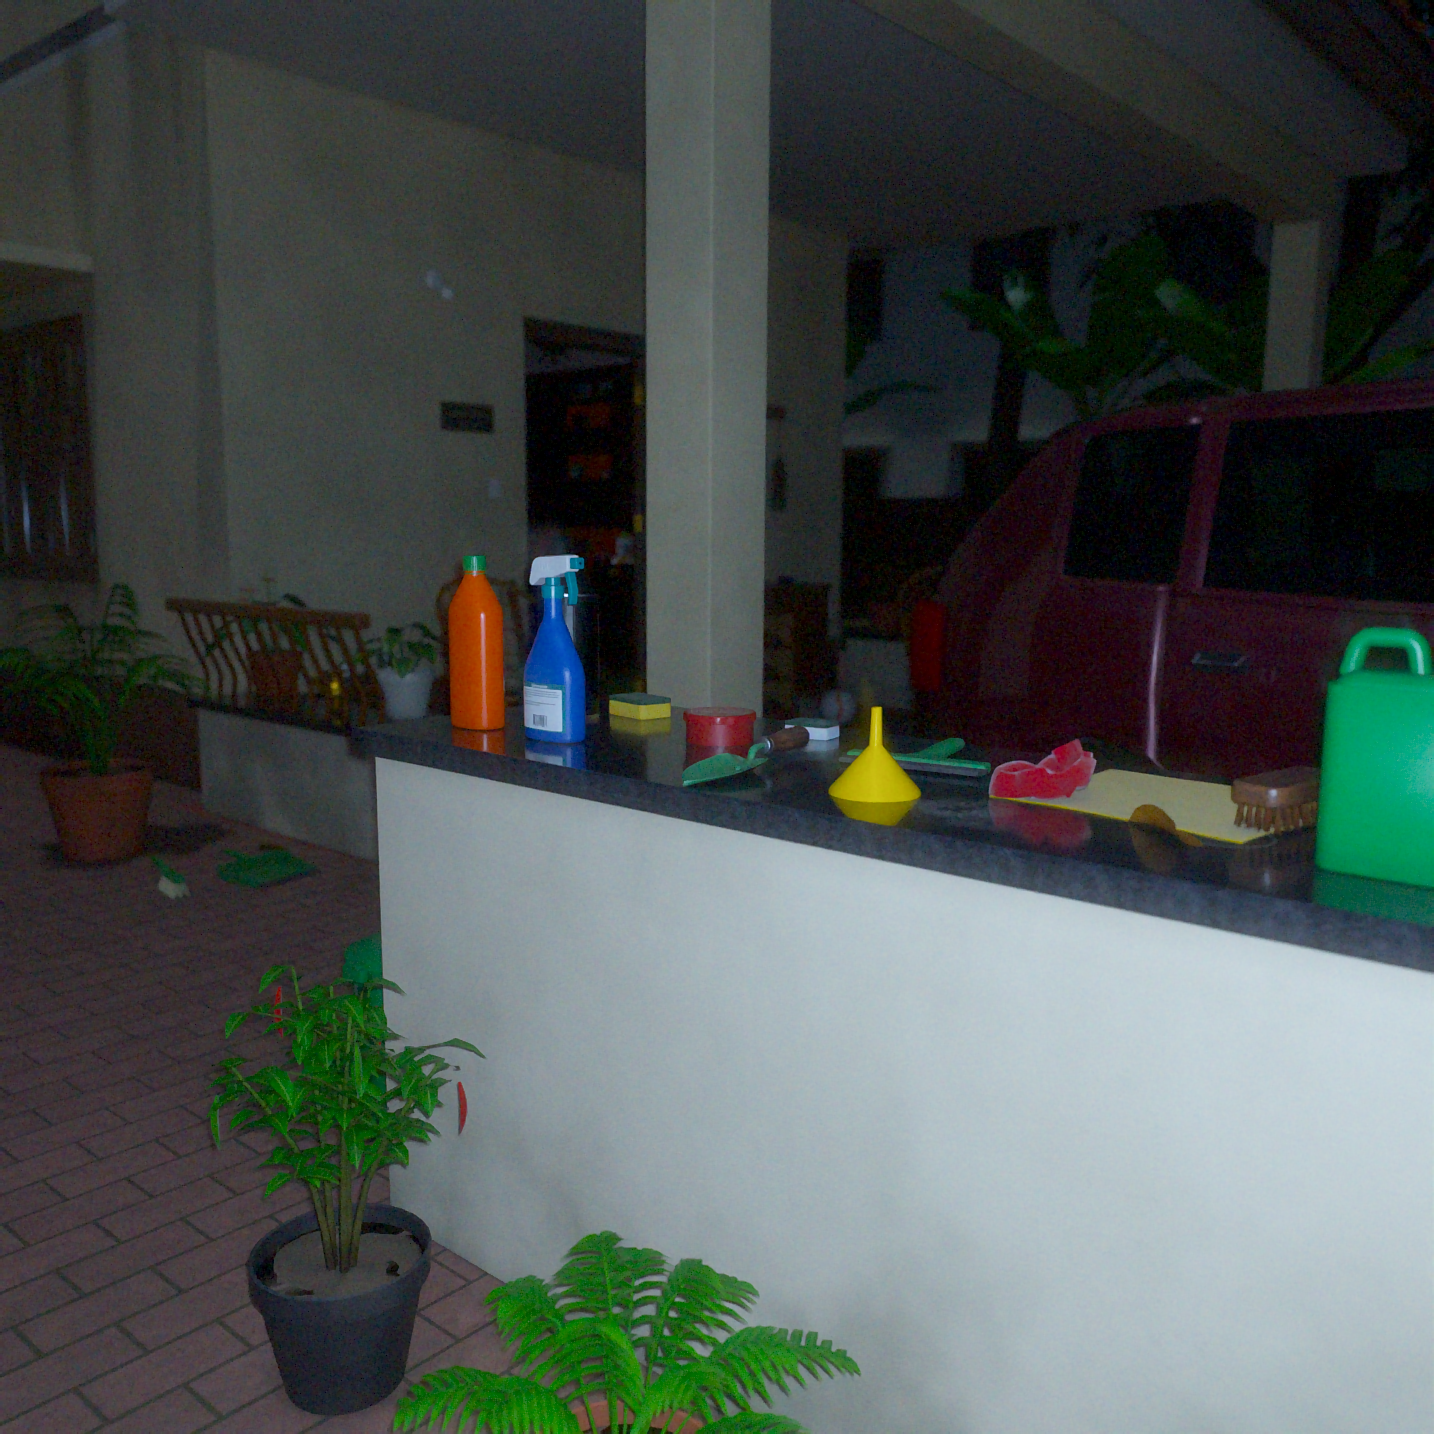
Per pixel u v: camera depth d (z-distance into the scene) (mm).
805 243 7652
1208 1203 1204
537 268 6149
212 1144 2380
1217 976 1175
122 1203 2173
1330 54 5270
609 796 1634
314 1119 1689
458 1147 1986
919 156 6241
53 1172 2276
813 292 7758
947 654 3590
